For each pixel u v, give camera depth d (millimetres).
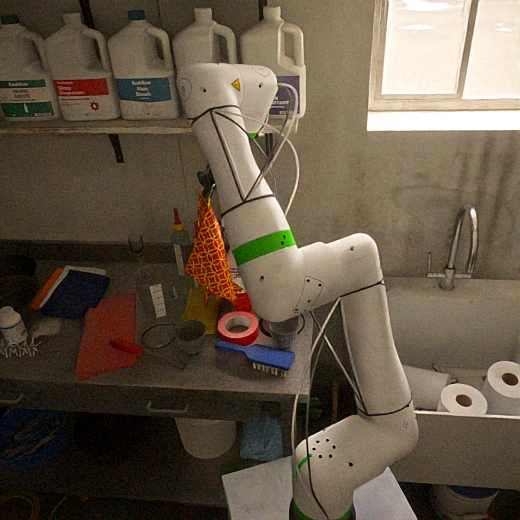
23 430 1989
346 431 1063
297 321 1415
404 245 1719
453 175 1559
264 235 930
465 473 1424
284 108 1325
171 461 1849
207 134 962
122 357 1433
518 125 1484
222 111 953
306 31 1372
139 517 1964
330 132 1524
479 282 1724
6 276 1800
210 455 1841
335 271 964
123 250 1822
